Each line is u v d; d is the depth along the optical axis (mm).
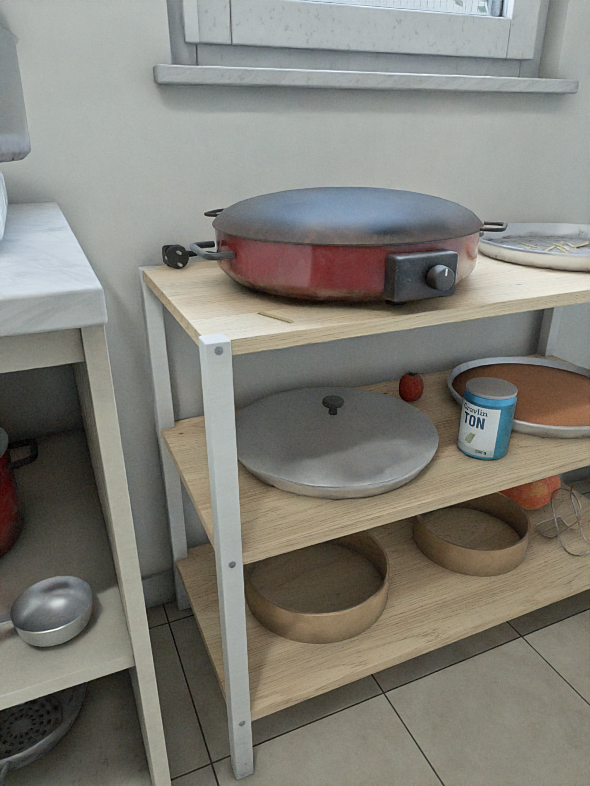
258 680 957
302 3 986
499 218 1282
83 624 627
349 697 1086
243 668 854
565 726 1032
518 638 1211
